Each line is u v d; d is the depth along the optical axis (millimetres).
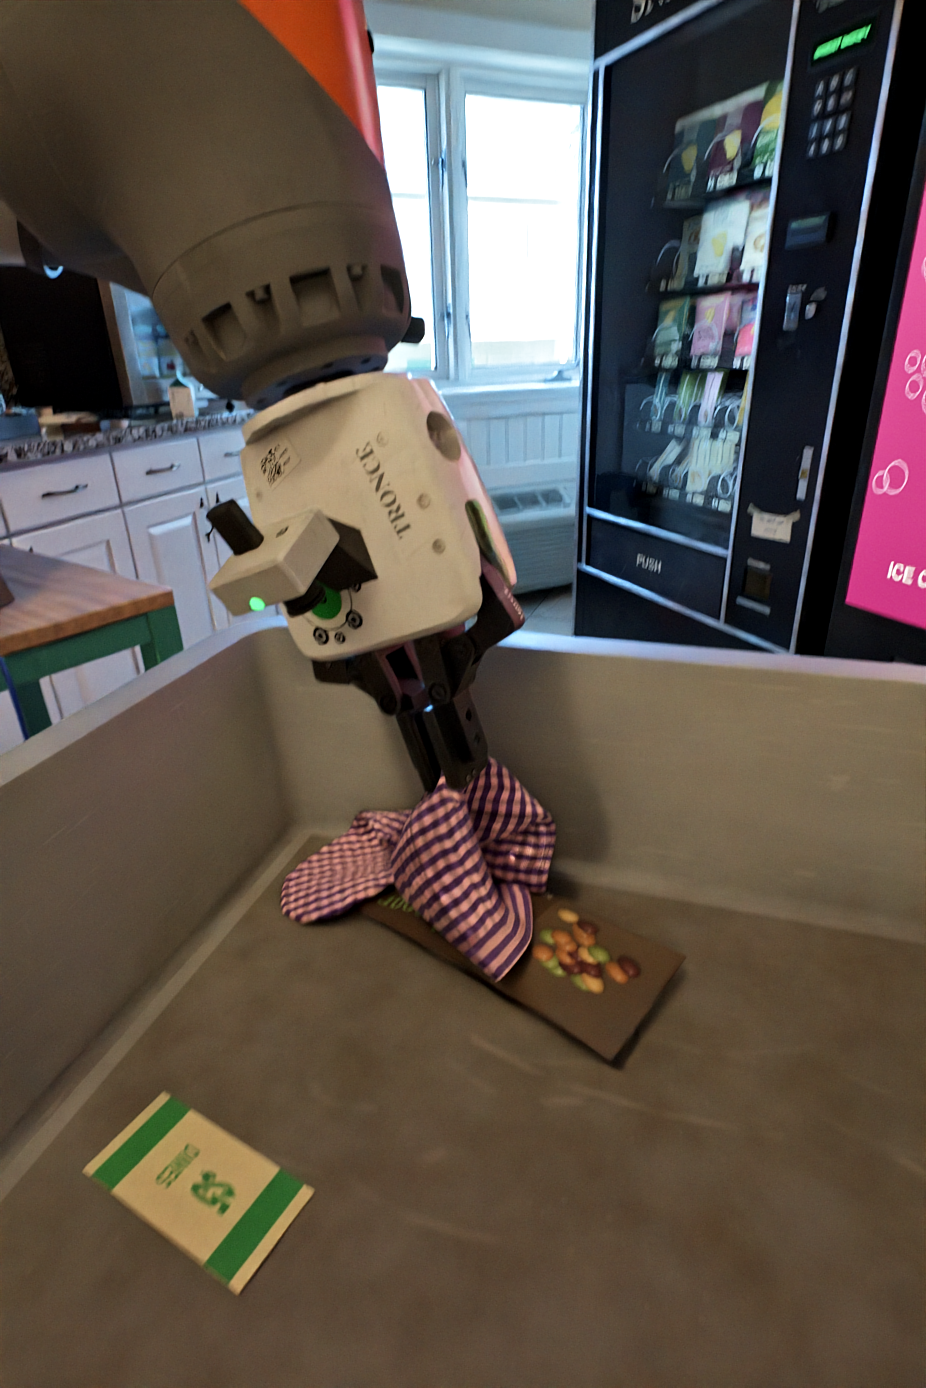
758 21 1972
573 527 3221
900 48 1213
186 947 376
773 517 1631
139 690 363
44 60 243
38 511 1540
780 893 394
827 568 1600
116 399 1926
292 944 379
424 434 290
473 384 3145
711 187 1823
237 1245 251
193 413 1961
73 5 234
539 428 3248
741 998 340
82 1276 245
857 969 353
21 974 292
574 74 2901
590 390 2127
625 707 390
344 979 357
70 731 325
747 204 1825
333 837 460
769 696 366
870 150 1281
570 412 3282
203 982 358
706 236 1901
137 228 271
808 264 1431
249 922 394
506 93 2832
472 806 366
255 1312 235
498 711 413
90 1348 227
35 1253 252
